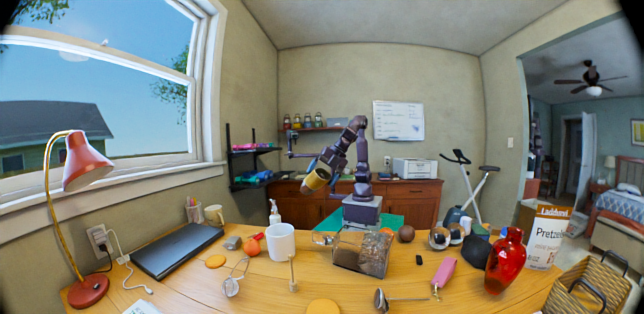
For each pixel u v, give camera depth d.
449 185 1.757
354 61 1.699
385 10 1.075
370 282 0.355
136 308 0.179
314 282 0.369
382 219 1.001
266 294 0.323
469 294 0.245
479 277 0.281
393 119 1.740
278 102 1.908
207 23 0.735
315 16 1.220
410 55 1.580
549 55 0.639
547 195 1.860
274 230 0.513
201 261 0.413
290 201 1.595
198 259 0.420
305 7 1.093
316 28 1.407
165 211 0.565
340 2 1.032
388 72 1.664
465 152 1.659
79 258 0.171
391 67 1.647
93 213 0.255
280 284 0.359
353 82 1.746
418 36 1.371
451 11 0.868
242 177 1.074
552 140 1.831
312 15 1.204
